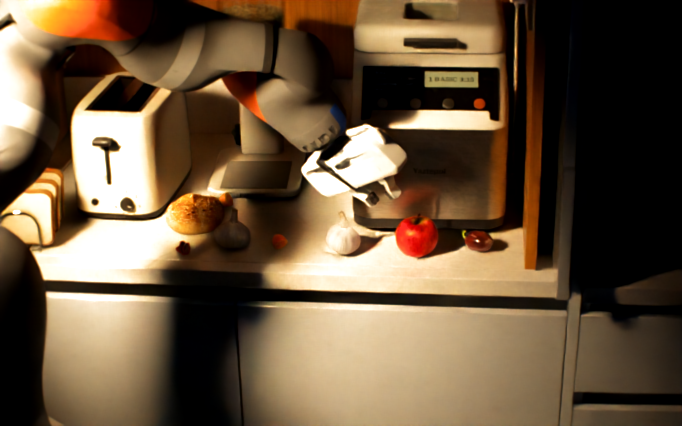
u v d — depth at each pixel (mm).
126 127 2240
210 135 2667
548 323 2125
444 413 2220
